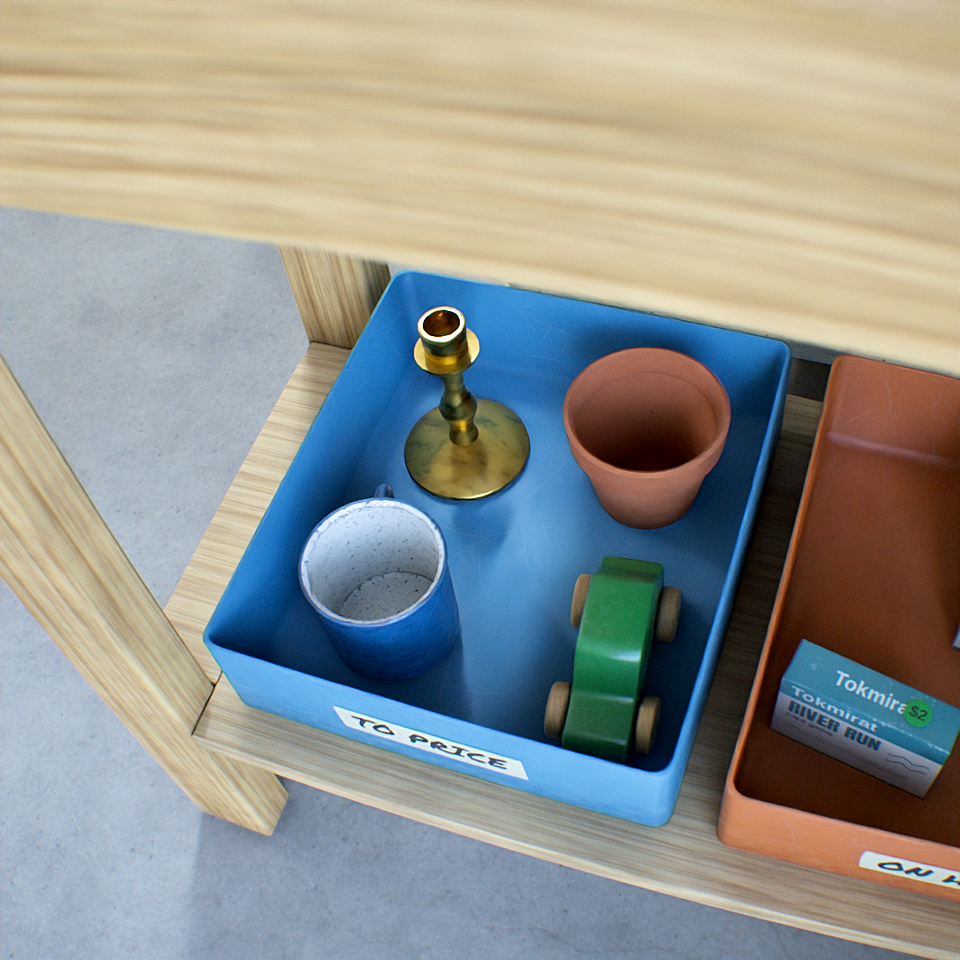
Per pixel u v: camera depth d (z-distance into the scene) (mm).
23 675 981
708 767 666
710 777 663
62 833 892
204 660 746
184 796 901
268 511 702
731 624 718
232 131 273
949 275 231
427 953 810
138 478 1091
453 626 713
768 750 664
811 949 776
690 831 645
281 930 831
